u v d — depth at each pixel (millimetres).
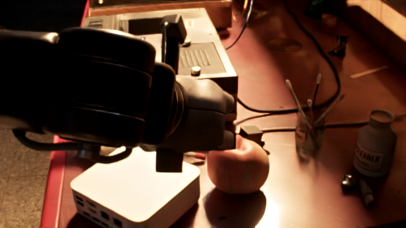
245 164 623
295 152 752
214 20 1167
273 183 687
